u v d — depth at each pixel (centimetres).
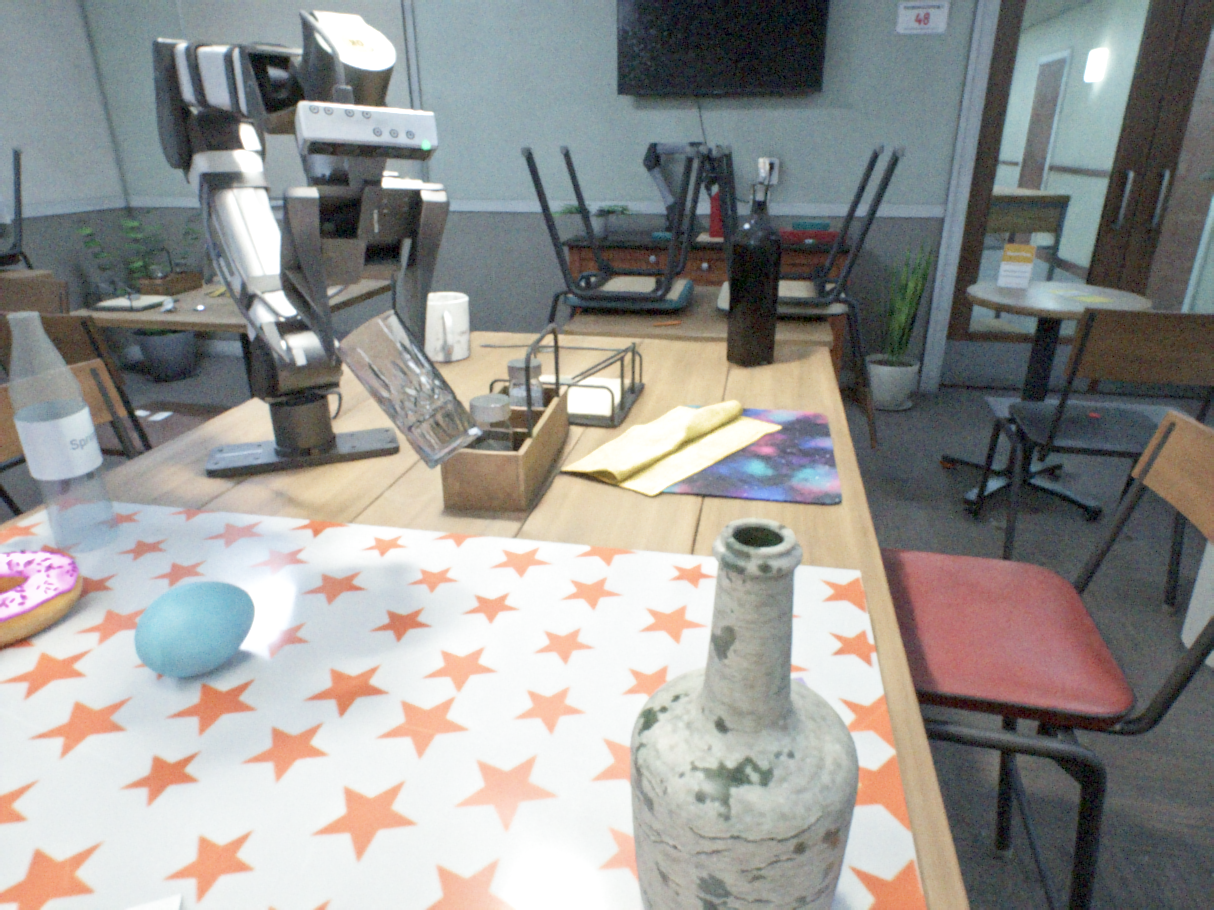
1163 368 192.5
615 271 268.8
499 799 41.2
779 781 29.5
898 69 355.1
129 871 37.2
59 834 39.2
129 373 446.4
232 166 80.6
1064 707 89.9
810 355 126.4
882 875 36.9
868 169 241.7
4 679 50.5
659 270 266.1
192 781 42.4
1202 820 151.8
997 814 141.1
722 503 75.3
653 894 33.0
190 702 48.4
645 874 33.2
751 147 379.2
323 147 51.0
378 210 56.7
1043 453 215.9
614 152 392.3
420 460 85.8
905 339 372.6
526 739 45.3
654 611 57.5
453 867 37.4
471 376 115.9
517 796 41.4
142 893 36.1
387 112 52.4
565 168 399.8
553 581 61.5
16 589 54.0
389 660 52.2
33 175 395.8
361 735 45.7
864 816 40.1
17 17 381.8
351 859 37.8
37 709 47.9
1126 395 401.3
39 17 393.1
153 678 50.6
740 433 91.5
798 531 69.9
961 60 349.1
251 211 80.3
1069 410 235.0
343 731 46.0
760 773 29.7
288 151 420.8
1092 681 92.5
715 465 83.2
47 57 398.9
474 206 415.6
